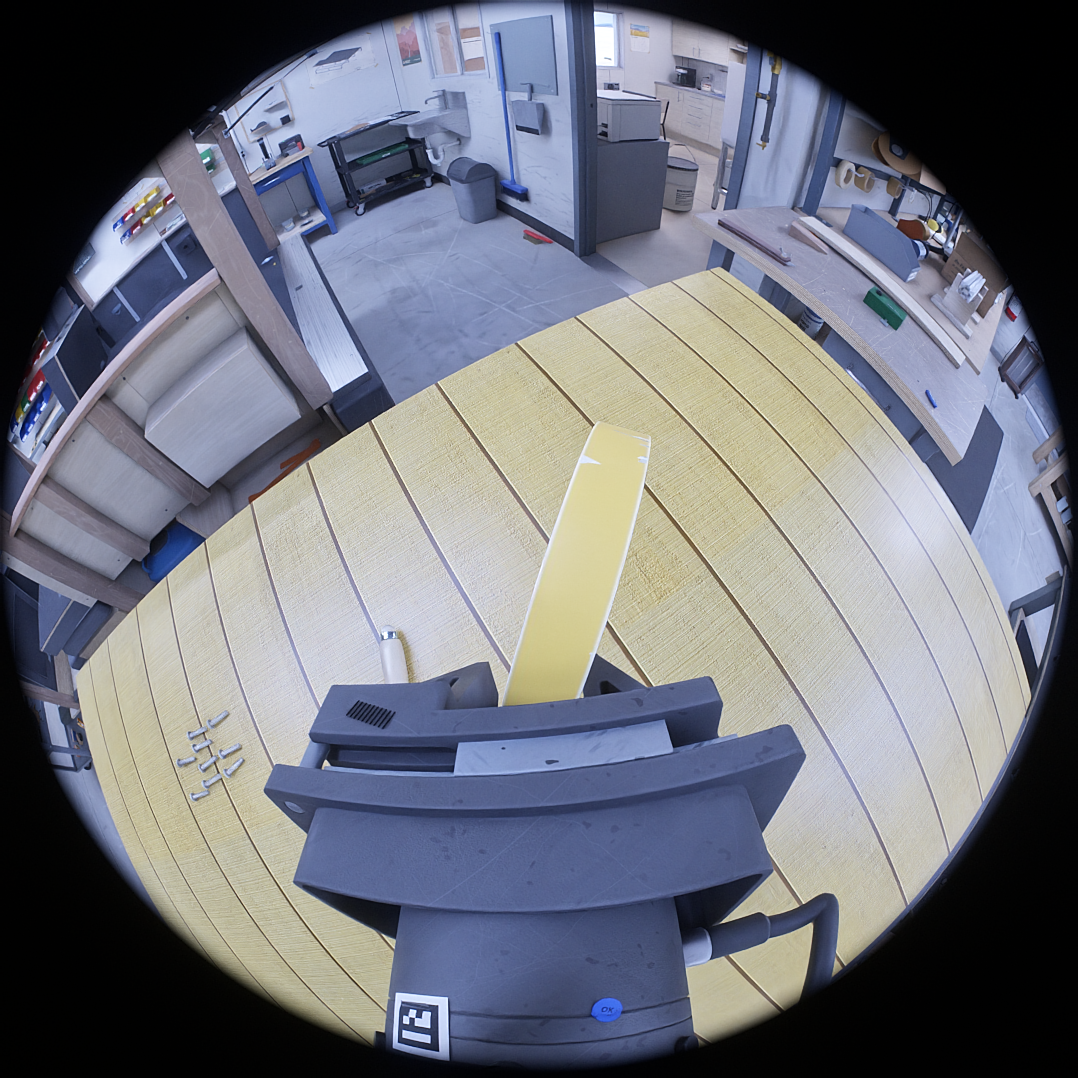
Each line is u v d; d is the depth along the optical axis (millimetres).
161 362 558
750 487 570
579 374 663
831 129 508
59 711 1010
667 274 2008
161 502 806
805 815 389
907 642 456
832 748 420
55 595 752
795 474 573
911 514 532
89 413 456
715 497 567
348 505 601
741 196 991
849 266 733
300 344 753
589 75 1000
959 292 590
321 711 82
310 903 371
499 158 1952
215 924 317
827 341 747
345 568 563
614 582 95
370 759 81
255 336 688
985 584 462
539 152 1643
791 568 520
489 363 685
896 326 624
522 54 1012
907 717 412
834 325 666
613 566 95
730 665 481
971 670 412
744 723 451
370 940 350
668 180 2133
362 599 545
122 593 841
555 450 610
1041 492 1216
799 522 544
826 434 598
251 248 1312
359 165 2297
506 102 1445
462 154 2227
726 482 575
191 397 600
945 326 663
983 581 465
